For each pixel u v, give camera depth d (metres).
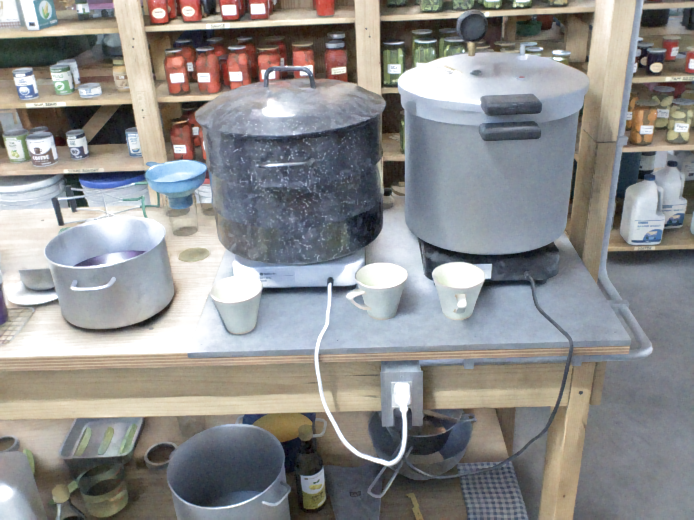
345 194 1.194
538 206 1.191
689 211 3.444
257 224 1.198
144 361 1.162
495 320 1.195
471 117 1.110
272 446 1.604
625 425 2.192
